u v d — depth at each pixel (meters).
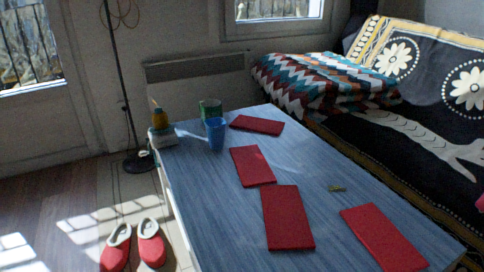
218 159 0.847
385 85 1.255
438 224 0.837
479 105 1.124
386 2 2.044
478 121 1.112
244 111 1.152
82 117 1.516
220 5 1.573
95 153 1.655
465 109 1.171
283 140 0.944
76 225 1.178
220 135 0.854
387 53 1.574
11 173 1.468
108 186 1.409
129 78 1.528
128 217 1.224
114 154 1.670
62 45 1.295
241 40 1.740
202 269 0.524
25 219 1.193
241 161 0.820
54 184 1.422
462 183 0.806
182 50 1.583
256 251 0.560
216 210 0.661
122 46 1.428
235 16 1.624
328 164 0.821
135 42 1.448
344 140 1.179
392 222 0.619
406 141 1.050
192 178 0.767
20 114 1.374
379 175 1.049
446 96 1.253
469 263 0.755
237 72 1.717
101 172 1.512
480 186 0.803
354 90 1.228
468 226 0.745
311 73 1.327
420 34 1.419
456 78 1.230
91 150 1.634
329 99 1.220
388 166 0.995
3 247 1.043
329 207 0.667
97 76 1.444
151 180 1.453
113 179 1.459
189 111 1.704
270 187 0.716
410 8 1.874
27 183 1.423
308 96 1.191
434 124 1.171
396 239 0.564
